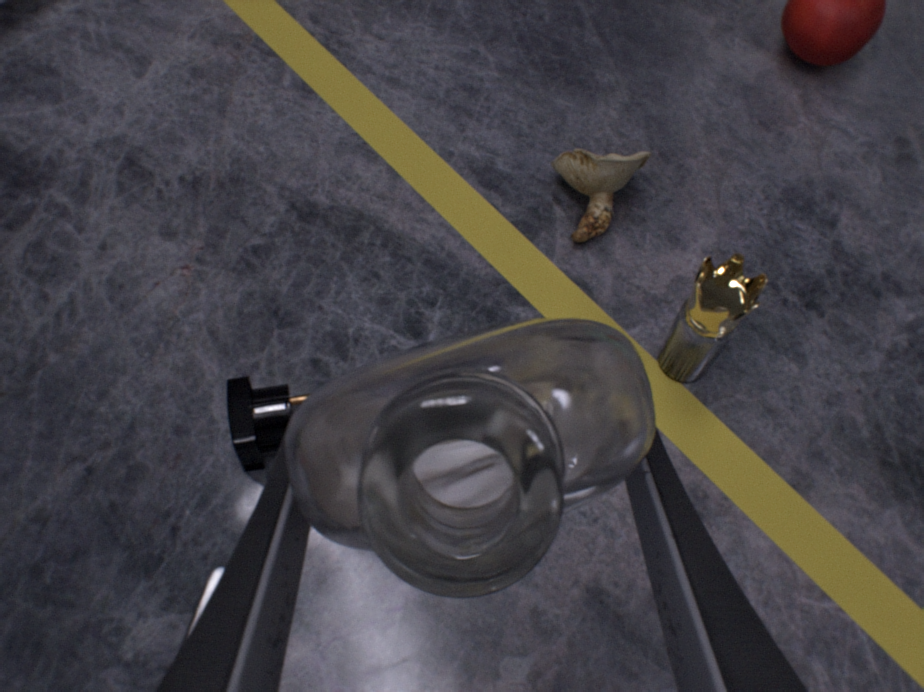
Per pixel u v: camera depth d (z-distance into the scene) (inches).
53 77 20.76
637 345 17.06
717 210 18.80
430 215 18.70
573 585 14.68
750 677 3.56
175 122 20.04
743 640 3.74
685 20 21.88
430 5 22.13
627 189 19.09
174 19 21.82
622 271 17.97
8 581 14.69
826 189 19.10
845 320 17.39
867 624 14.38
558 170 18.09
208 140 19.77
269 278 17.85
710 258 14.09
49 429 16.11
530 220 18.64
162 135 19.84
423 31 21.64
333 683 13.88
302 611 14.45
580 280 17.85
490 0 22.24
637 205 18.86
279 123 20.04
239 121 20.07
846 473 15.73
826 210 18.81
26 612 14.43
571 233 18.47
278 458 5.17
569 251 18.23
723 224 18.60
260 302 17.55
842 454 15.92
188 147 19.66
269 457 15.84
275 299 17.59
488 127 20.01
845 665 14.06
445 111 20.26
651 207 18.83
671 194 19.02
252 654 3.92
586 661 14.07
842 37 19.31
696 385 16.63
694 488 15.57
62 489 15.52
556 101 20.44
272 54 21.20
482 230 18.49
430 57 21.17
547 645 14.19
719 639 3.75
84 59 21.08
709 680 3.66
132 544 15.01
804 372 16.78
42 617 14.39
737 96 20.54
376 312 17.44
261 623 4.10
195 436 16.05
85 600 14.53
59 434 16.06
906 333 17.24
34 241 18.30
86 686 13.85
